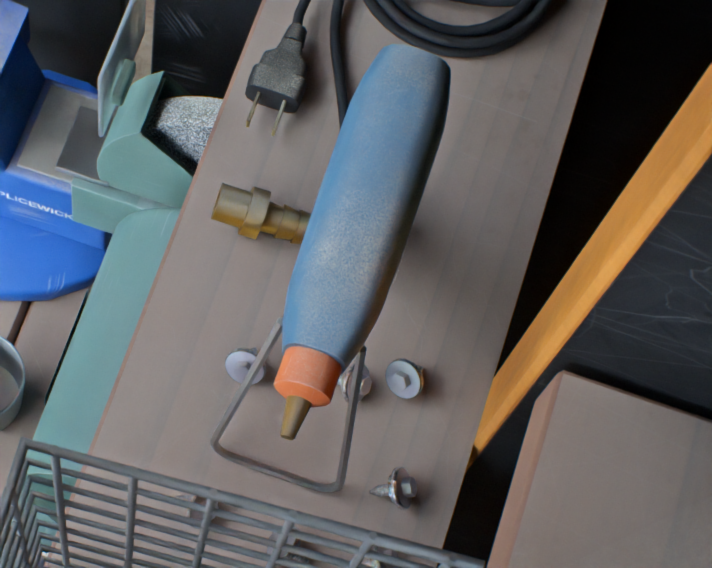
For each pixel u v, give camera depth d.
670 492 0.606
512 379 0.694
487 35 0.819
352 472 0.745
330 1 0.826
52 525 0.635
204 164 0.791
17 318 1.117
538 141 0.807
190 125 0.925
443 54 0.815
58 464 0.547
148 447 0.743
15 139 1.044
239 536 0.573
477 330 0.771
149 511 0.574
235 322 0.765
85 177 1.002
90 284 1.122
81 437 0.875
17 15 1.019
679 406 0.628
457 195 0.794
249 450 0.746
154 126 0.941
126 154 0.958
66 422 0.886
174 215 0.917
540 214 0.793
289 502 0.739
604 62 1.167
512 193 0.796
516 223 0.791
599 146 1.270
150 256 0.911
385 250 0.622
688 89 1.164
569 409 0.614
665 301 0.553
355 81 0.812
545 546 0.596
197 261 0.774
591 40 0.828
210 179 0.789
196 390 0.753
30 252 1.106
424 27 0.809
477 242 0.786
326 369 0.615
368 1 0.820
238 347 0.761
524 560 0.594
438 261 0.782
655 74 1.160
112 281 0.919
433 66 0.650
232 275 0.773
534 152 0.804
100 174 0.995
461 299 0.776
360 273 0.616
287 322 0.622
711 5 1.070
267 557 0.593
